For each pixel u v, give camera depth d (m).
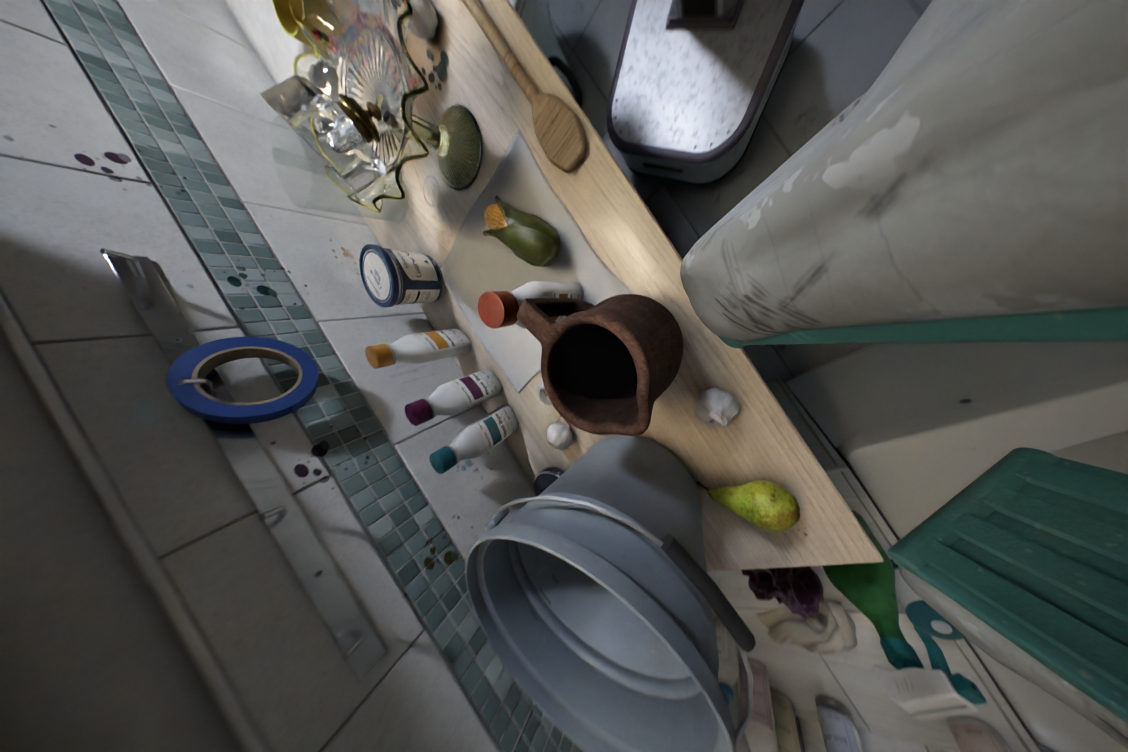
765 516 0.289
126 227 0.324
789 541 0.339
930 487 0.452
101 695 0.203
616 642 0.321
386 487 0.384
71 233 0.292
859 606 0.387
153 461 0.261
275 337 0.375
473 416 0.543
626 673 0.292
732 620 0.179
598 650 0.318
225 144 0.453
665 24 0.661
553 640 0.319
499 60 0.341
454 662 0.346
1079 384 0.363
